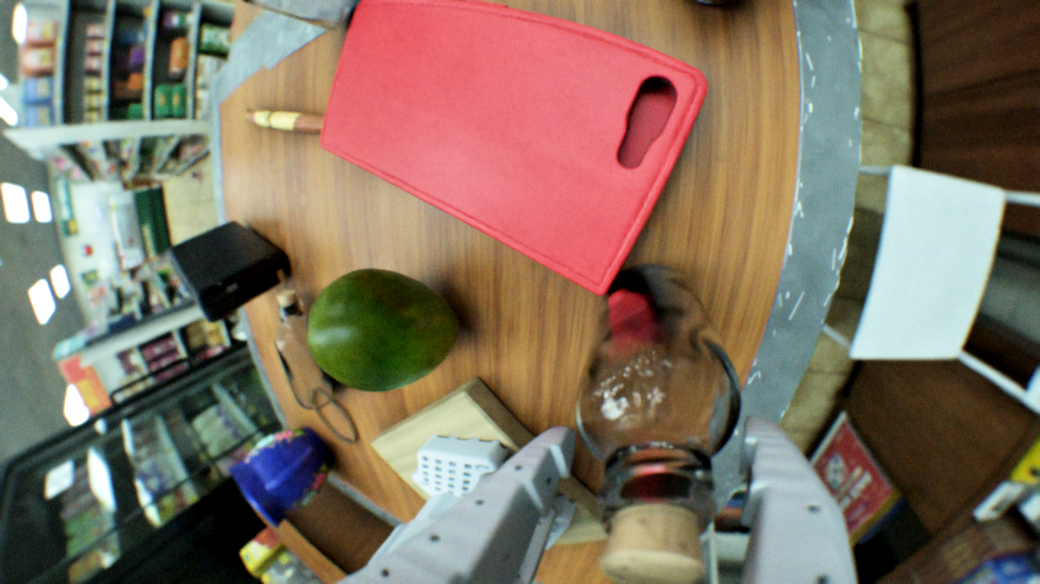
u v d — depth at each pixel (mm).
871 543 375
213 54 1269
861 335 347
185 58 1047
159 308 1571
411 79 108
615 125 86
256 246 203
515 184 104
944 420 232
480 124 103
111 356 989
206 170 2282
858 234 584
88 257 3507
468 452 142
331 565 239
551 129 94
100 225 3765
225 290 161
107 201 3872
